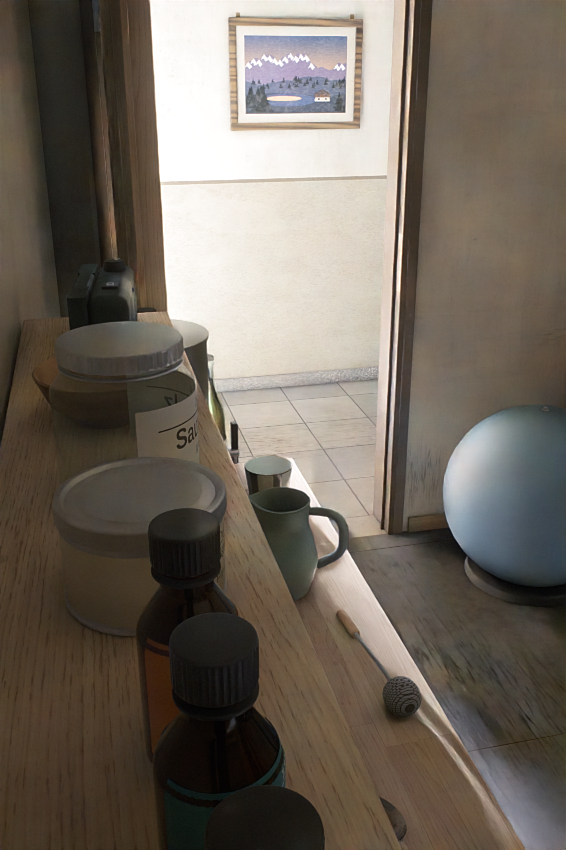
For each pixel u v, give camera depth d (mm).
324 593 1266
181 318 4423
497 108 2669
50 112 2375
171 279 4336
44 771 359
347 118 4234
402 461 3051
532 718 2244
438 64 2577
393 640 1159
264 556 522
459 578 2877
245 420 4223
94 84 2365
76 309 834
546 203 2827
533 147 2744
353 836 328
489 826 870
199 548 322
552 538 2519
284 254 4426
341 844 325
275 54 4045
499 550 2604
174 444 566
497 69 2624
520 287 2918
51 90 2356
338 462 3755
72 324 839
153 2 3853
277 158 4237
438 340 2920
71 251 2527
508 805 1975
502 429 2652
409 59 2556
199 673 253
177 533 324
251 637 263
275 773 272
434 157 2680
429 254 2796
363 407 4387
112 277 918
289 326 4579
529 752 2131
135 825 333
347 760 365
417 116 2608
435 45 2554
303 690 407
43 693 405
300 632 450
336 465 3726
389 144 2780
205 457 659
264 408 4378
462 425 3068
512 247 2856
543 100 2695
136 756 367
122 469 492
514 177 2767
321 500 3415
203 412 749
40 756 367
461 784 922
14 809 341
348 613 1218
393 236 2786
